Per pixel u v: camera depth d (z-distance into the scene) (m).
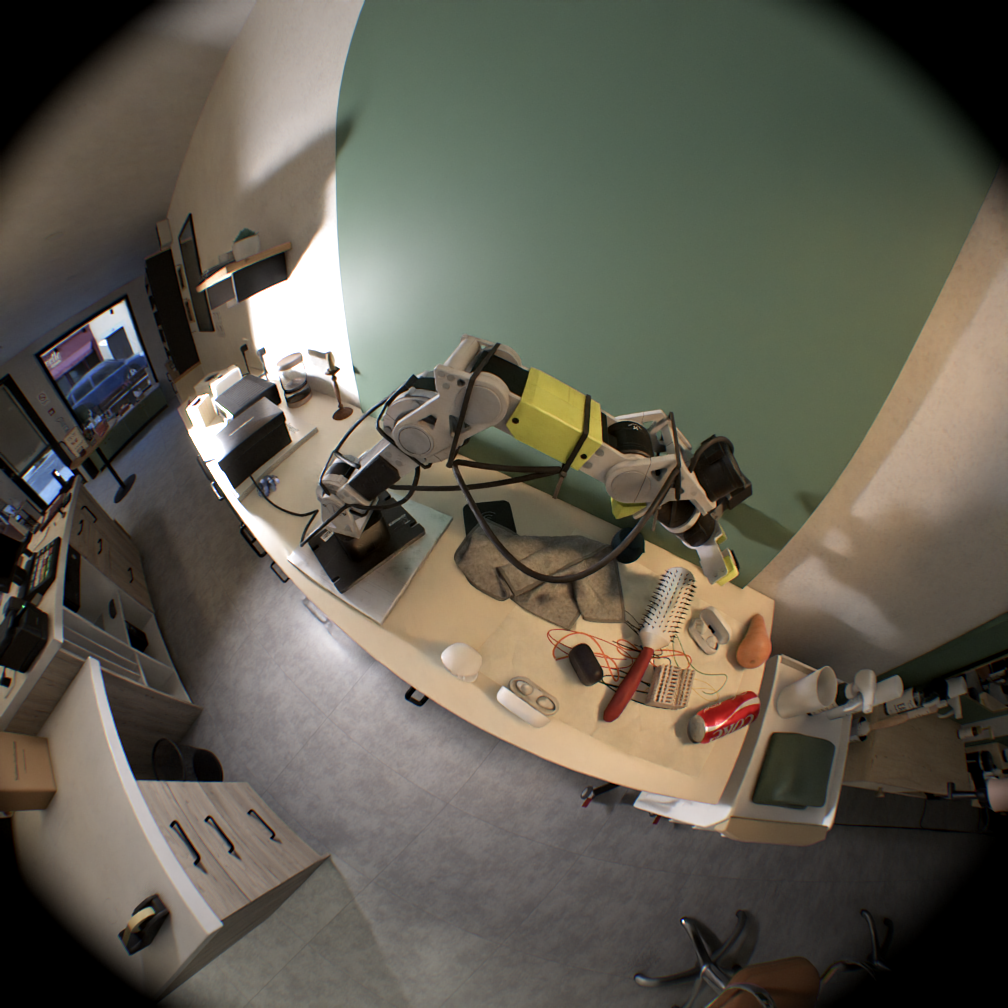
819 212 0.093
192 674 0.929
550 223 0.293
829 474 0.277
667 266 0.265
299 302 0.656
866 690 0.204
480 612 0.486
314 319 0.676
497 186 0.273
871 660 0.333
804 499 0.327
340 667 1.177
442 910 0.413
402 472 0.358
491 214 0.313
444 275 0.423
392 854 0.600
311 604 1.354
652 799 0.470
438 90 0.145
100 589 0.609
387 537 0.532
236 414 0.700
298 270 0.570
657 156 0.155
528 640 0.459
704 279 0.249
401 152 0.253
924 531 0.169
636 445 0.291
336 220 0.418
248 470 0.615
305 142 0.250
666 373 0.366
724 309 0.260
